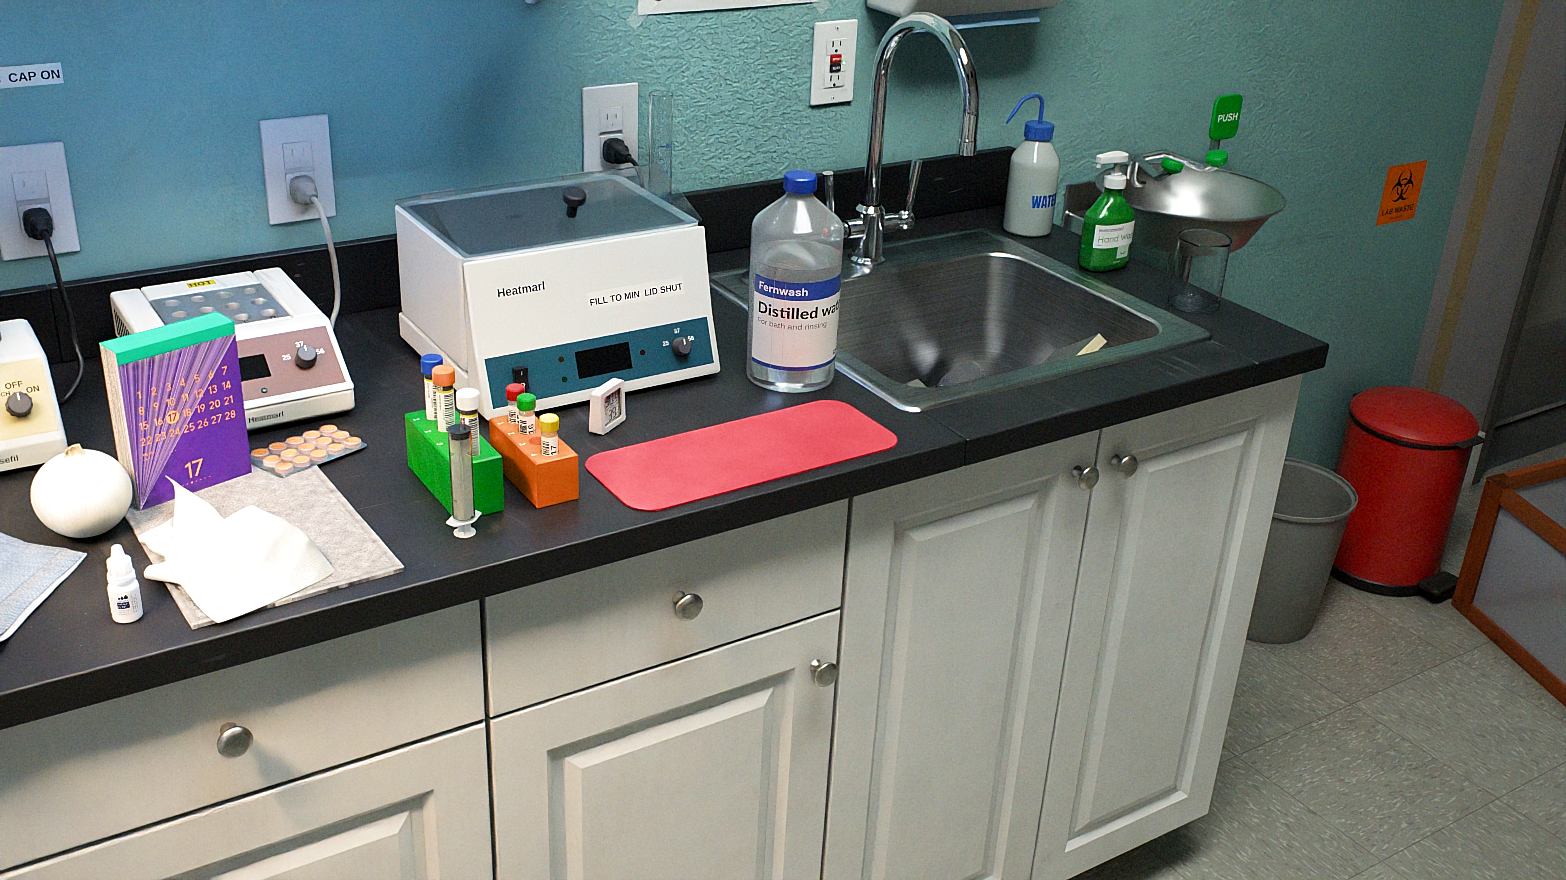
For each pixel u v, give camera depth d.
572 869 1.646
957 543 1.770
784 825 1.802
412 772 1.470
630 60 1.992
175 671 1.260
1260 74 2.665
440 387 1.504
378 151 1.856
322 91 1.790
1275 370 1.926
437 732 1.467
